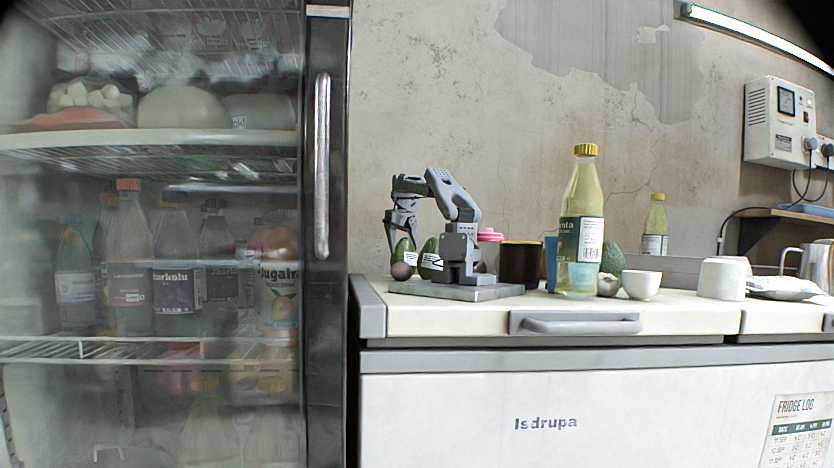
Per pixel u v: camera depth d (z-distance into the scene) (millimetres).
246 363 612
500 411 611
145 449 825
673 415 654
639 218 1312
